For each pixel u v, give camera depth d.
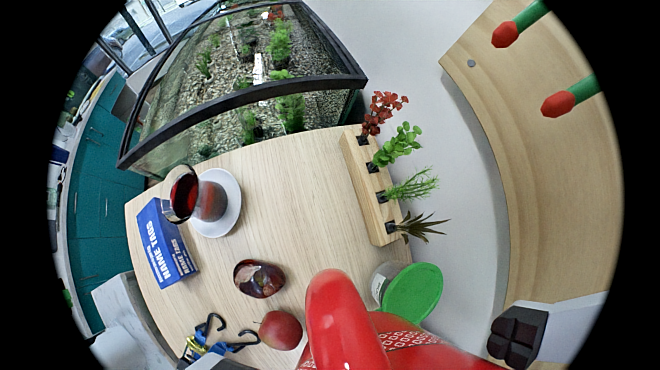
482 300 0.111
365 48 0.199
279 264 0.198
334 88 0.174
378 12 0.116
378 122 0.152
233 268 0.182
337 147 0.239
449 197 0.165
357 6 0.136
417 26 0.089
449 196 0.165
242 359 0.146
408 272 0.152
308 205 0.218
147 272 0.127
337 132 0.243
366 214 0.212
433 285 0.159
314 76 0.151
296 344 0.134
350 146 0.204
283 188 0.214
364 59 0.219
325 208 0.222
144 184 0.739
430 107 0.148
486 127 0.082
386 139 0.263
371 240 0.217
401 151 0.127
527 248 0.057
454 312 0.160
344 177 0.234
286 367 0.161
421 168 0.203
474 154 0.115
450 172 0.155
